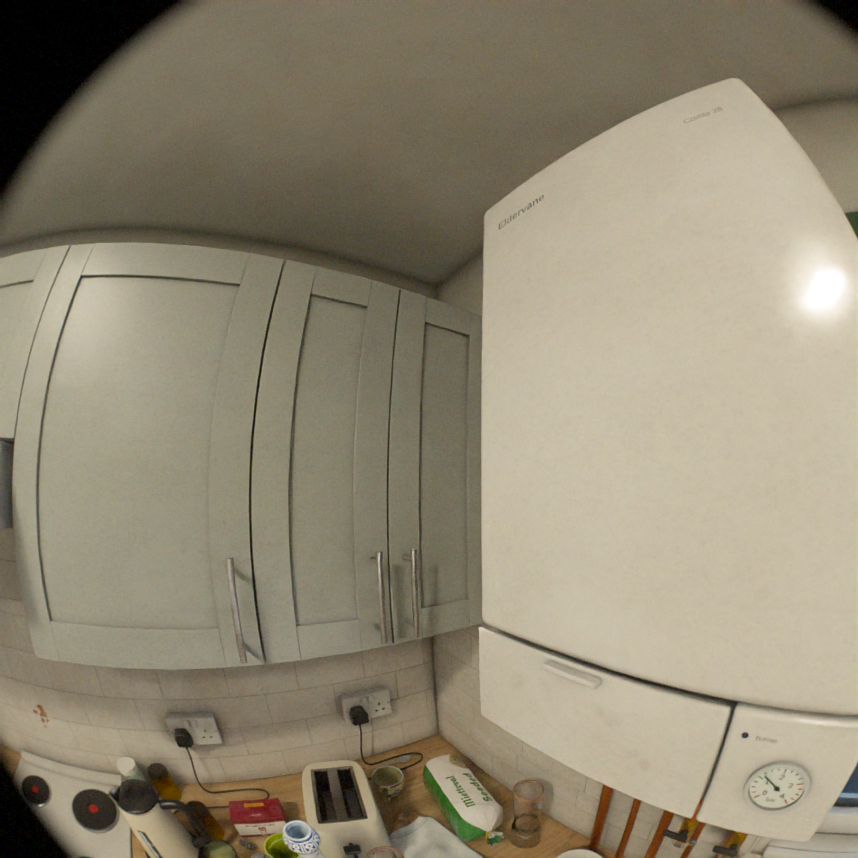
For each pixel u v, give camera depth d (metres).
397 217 0.736
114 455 0.318
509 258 0.367
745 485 0.188
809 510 0.155
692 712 0.196
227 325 0.445
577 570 0.289
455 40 0.250
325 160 0.495
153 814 0.194
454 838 0.533
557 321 0.312
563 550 0.301
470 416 0.768
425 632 0.669
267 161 0.442
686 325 0.217
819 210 0.121
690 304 0.213
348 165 0.527
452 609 0.714
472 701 0.868
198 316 0.407
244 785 0.548
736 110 0.139
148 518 0.359
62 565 0.230
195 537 0.412
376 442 0.625
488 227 0.402
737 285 0.184
